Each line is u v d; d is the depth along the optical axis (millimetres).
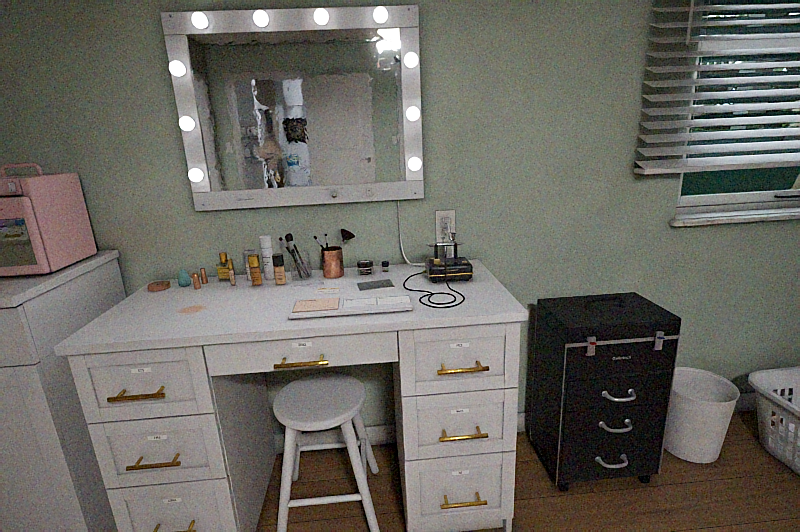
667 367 1420
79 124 1405
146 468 1140
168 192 1485
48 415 1167
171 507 1241
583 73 1483
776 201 1766
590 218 1630
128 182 1466
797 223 1702
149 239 1524
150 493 1214
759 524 1384
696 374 1760
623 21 1447
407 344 1148
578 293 1712
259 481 1526
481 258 1640
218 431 1181
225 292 1389
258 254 1429
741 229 1690
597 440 1480
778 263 1745
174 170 1467
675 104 1536
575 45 1456
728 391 1664
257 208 1523
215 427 1172
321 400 1372
